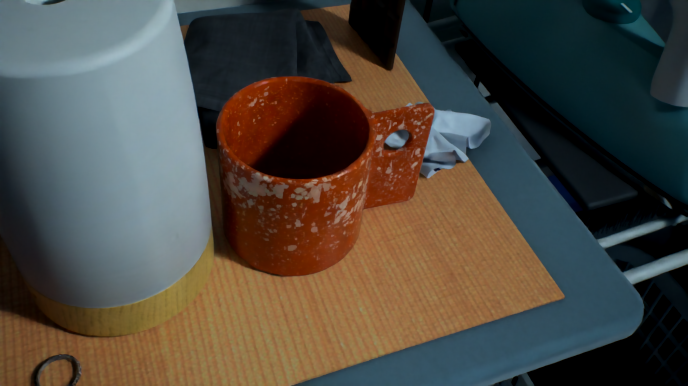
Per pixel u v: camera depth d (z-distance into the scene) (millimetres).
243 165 311
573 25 470
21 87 213
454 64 524
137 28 229
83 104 223
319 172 414
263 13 495
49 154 233
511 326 362
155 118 248
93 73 218
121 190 256
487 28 535
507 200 427
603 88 456
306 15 548
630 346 1126
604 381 1128
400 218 405
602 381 1142
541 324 364
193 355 329
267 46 479
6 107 218
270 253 350
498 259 390
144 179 260
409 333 350
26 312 337
